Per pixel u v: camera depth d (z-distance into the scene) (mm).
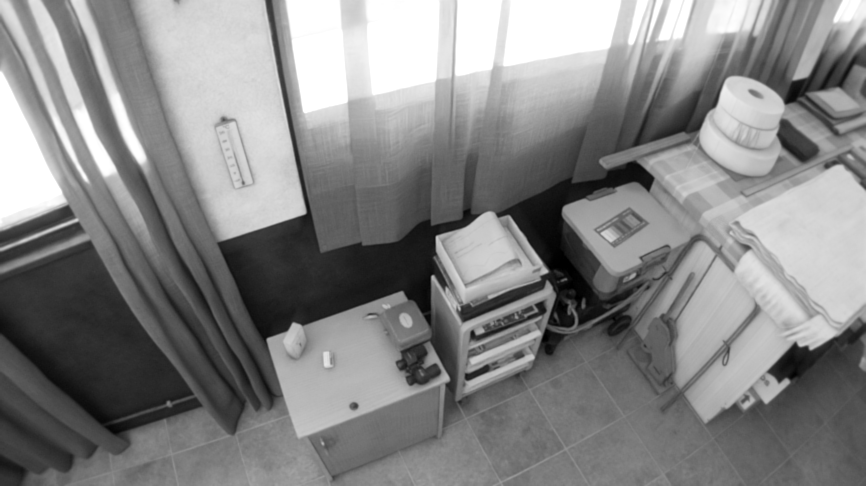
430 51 1261
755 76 1954
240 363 1794
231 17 987
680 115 1951
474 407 2071
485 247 1589
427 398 1639
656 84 1759
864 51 2313
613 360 2217
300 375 1561
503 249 1568
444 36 1212
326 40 1112
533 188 1801
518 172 1681
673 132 2015
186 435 1929
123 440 1813
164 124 1031
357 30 1097
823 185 1655
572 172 1879
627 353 2240
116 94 882
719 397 1865
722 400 1851
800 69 2169
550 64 1415
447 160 1518
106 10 796
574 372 2180
